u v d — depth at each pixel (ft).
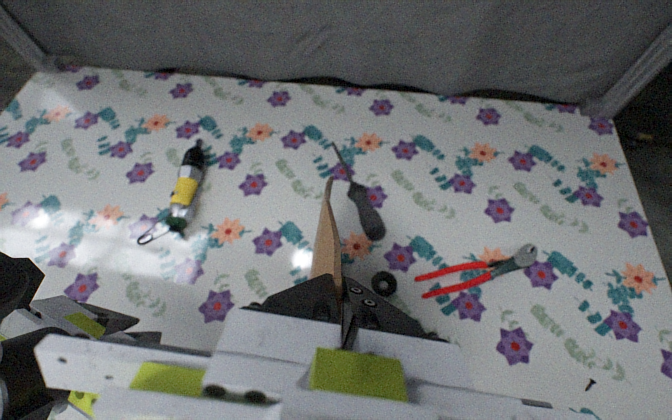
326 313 0.465
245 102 2.210
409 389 0.349
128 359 0.347
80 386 0.364
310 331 0.392
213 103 2.210
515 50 1.973
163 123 2.131
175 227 1.685
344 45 2.068
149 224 1.784
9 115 2.186
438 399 0.346
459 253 1.679
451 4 1.734
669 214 5.096
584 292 1.576
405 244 1.707
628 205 1.796
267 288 1.608
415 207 1.810
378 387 0.307
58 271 1.665
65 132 2.107
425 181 1.890
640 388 1.383
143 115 2.168
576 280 1.604
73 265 1.679
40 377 0.692
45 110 2.202
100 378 0.357
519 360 1.440
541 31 1.849
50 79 2.347
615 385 1.389
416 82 2.223
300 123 2.114
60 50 2.422
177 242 1.731
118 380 0.358
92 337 0.805
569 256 1.663
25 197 1.878
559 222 1.754
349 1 1.815
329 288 0.545
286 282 1.621
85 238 1.750
